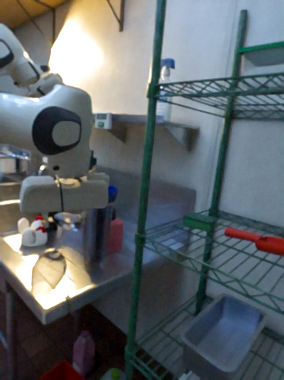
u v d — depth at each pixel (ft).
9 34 2.507
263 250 2.047
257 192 2.992
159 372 4.445
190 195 3.536
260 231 3.016
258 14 2.788
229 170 3.199
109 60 4.508
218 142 3.261
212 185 3.382
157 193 3.948
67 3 5.197
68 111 1.473
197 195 3.557
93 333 5.562
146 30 3.871
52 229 3.785
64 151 1.554
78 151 1.699
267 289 3.031
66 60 5.435
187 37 3.409
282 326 2.957
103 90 4.705
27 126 1.320
